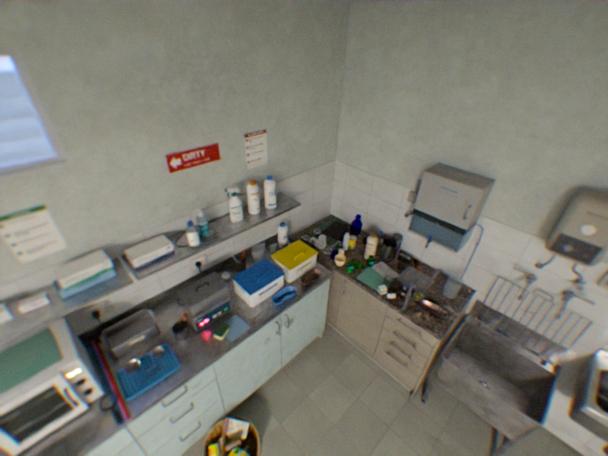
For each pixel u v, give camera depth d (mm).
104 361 1714
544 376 2027
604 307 1730
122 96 1407
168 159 1685
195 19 1483
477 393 1954
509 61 1622
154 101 1512
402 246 2626
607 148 1477
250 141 2036
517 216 1882
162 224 1840
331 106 2459
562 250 1602
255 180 2222
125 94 1412
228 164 1991
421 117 2082
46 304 1422
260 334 2041
